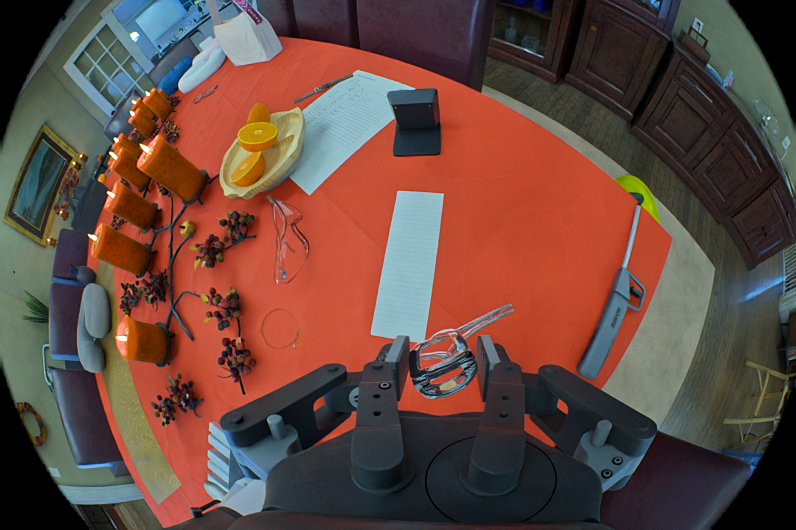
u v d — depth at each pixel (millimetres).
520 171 352
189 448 282
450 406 268
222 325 317
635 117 1134
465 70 472
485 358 107
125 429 303
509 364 94
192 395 309
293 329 331
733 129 374
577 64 1189
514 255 314
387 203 369
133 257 361
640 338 818
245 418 60
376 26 513
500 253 319
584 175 332
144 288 368
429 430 63
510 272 309
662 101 783
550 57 1224
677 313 789
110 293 463
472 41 404
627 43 747
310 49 614
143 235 489
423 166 381
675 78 588
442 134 397
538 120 1289
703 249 832
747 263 626
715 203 792
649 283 260
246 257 384
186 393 296
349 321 322
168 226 434
